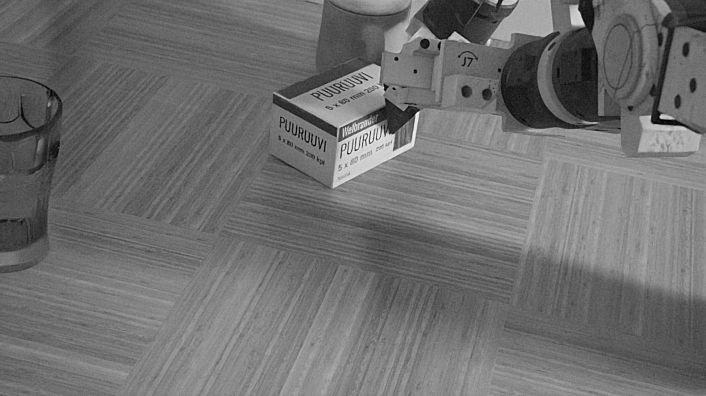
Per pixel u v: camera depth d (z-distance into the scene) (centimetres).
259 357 77.7
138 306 81.0
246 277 84.9
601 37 59.9
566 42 67.9
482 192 97.9
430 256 89.4
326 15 107.8
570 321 84.4
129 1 122.4
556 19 70.6
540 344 81.9
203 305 81.7
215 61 113.1
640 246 93.4
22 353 76.0
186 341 78.4
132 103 104.6
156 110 104.0
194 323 80.0
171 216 90.5
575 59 63.9
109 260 85.0
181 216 90.6
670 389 79.3
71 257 84.9
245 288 83.8
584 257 91.4
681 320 85.9
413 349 80.0
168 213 90.8
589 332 83.6
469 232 92.7
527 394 77.4
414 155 102.0
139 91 106.6
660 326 85.0
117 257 85.4
